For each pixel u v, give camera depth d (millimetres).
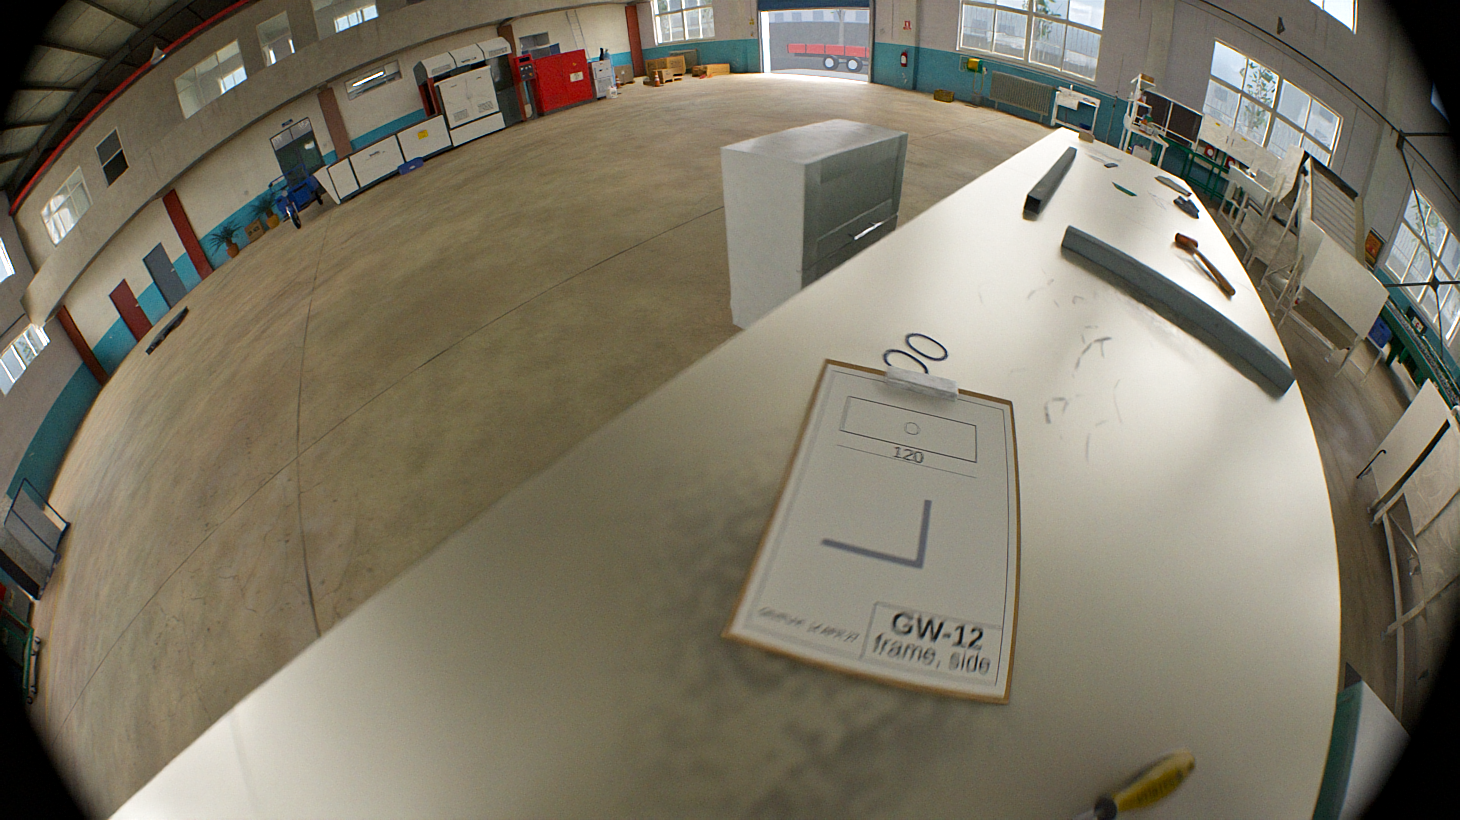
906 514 332
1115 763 149
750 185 1335
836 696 241
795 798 192
